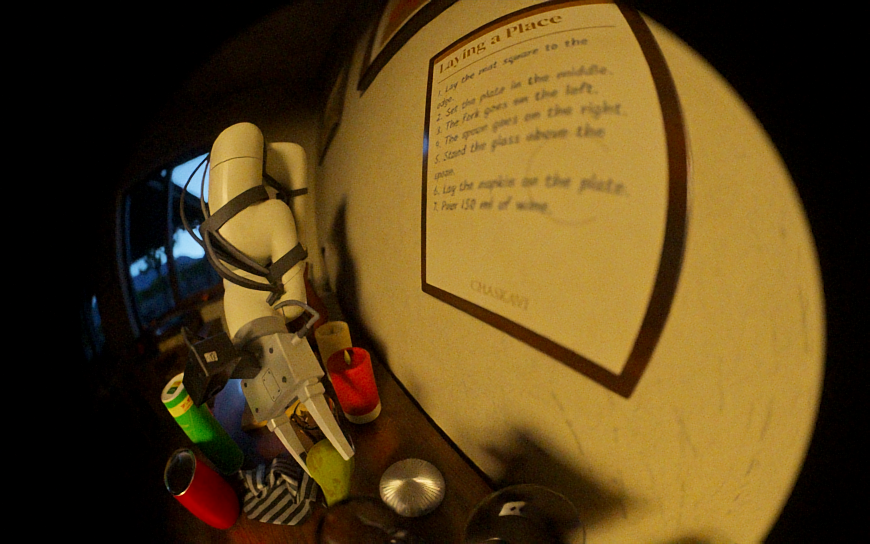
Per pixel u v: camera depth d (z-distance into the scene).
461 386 0.277
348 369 0.296
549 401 0.170
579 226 0.100
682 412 0.078
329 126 0.572
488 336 0.211
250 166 0.120
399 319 0.381
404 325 0.370
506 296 0.161
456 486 0.259
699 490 0.055
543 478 0.195
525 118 0.091
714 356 0.058
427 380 0.358
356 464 0.275
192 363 0.087
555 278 0.124
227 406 0.304
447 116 0.136
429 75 0.123
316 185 1.143
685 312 0.072
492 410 0.238
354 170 0.404
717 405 0.056
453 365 0.278
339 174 0.533
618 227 0.082
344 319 0.718
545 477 0.192
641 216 0.070
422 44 0.109
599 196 0.083
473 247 0.172
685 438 0.074
